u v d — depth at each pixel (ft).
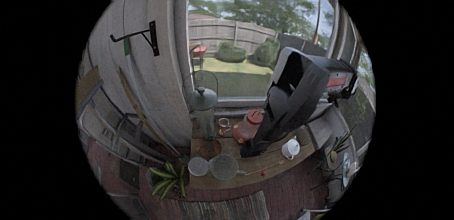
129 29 0.371
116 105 1.234
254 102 1.818
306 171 2.297
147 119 1.820
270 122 0.474
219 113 1.710
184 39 0.839
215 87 6.792
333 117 2.477
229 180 0.937
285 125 0.334
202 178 0.924
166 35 0.629
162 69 0.912
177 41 0.836
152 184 1.386
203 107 0.739
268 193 1.992
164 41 0.671
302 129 1.548
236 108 1.836
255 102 1.822
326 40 0.706
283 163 1.082
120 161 1.489
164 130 2.273
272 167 1.059
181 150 3.308
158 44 0.672
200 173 0.750
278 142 1.399
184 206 1.381
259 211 1.325
